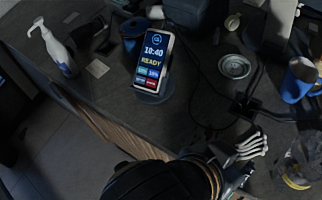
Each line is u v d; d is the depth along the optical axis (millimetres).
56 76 761
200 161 226
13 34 1047
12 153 1597
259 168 477
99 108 658
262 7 794
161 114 602
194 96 616
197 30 696
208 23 709
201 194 194
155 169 167
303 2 542
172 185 163
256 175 469
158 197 150
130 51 689
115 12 899
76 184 1462
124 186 154
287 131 510
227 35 728
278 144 498
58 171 1537
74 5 1046
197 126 565
